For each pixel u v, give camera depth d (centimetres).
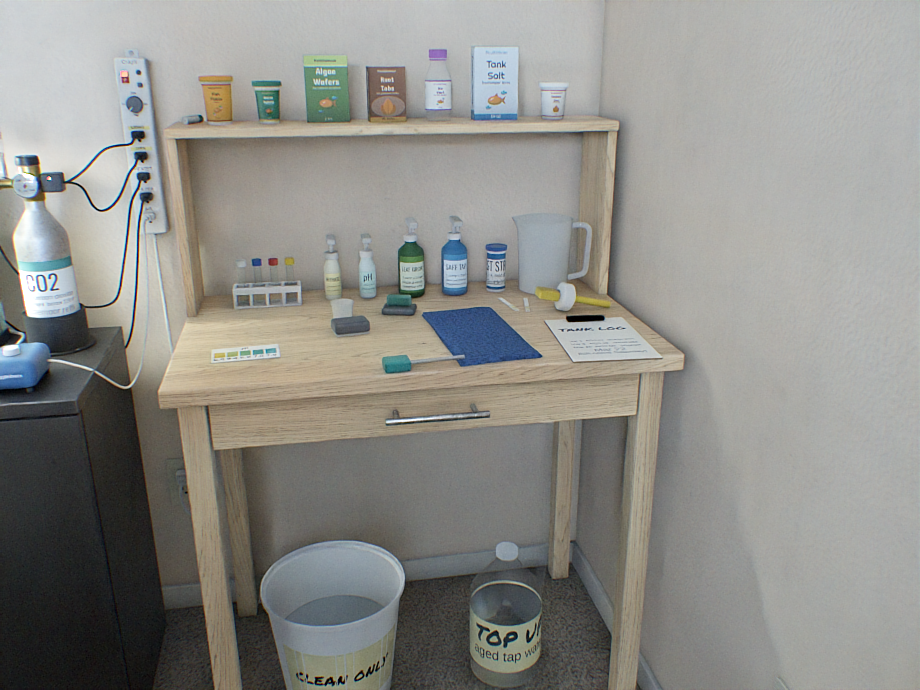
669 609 154.9
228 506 180.5
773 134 110.6
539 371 132.6
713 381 131.9
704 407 135.5
